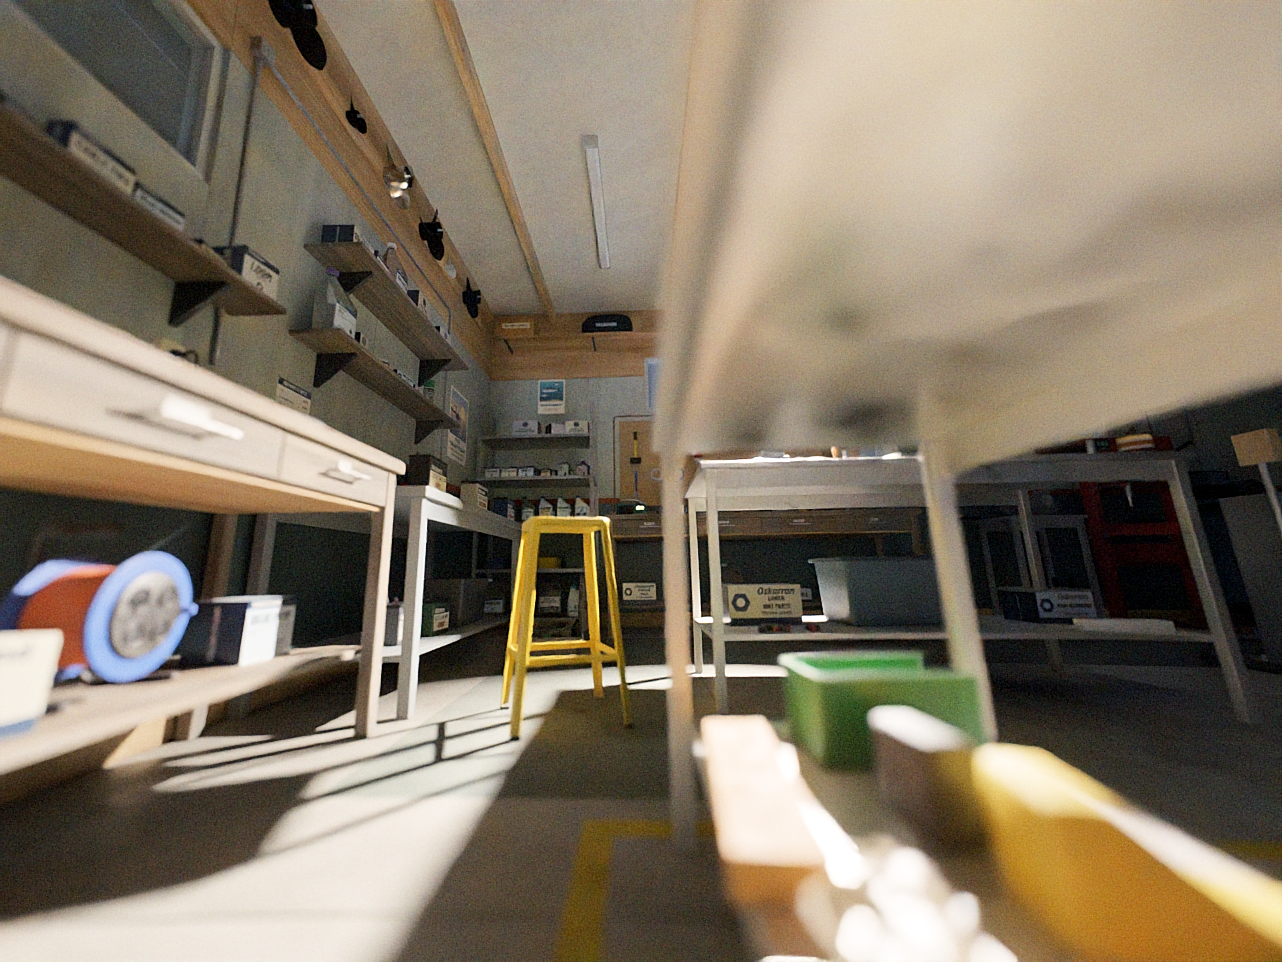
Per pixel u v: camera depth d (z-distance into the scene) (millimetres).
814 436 935
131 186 1289
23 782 1152
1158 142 299
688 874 791
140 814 1042
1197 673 2308
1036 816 393
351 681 2228
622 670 1564
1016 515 4152
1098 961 361
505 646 3244
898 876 345
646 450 4627
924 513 4411
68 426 722
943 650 2868
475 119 2837
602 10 2304
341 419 2371
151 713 877
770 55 187
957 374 642
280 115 2016
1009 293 454
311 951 653
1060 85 262
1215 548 3960
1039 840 393
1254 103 278
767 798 520
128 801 1105
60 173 1135
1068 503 4375
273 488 1157
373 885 778
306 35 2063
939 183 322
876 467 1817
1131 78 260
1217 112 282
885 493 2480
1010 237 377
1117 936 362
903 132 284
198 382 903
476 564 4052
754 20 211
